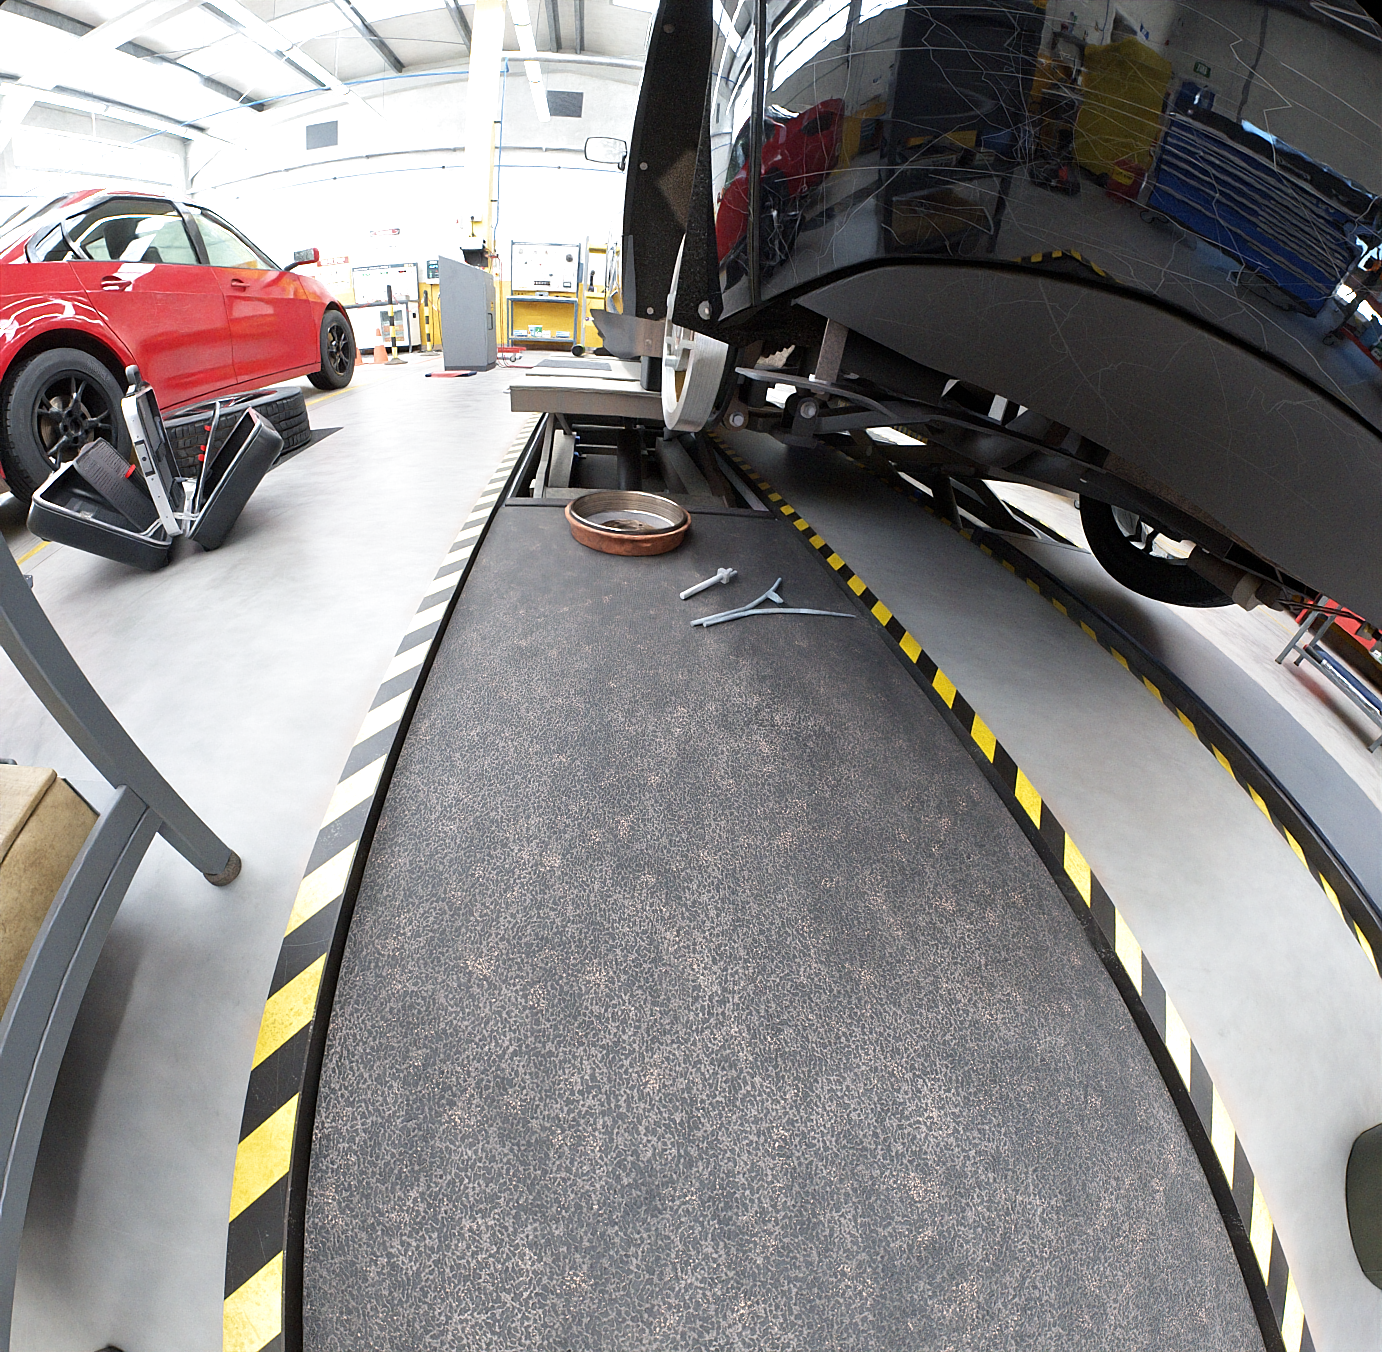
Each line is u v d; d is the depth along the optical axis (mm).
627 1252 239
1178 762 713
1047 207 129
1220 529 351
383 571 862
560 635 795
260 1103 248
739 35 155
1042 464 631
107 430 1137
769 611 931
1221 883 499
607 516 1226
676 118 599
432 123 4439
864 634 926
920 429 846
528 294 6719
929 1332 185
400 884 437
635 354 997
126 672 558
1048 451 304
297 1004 314
